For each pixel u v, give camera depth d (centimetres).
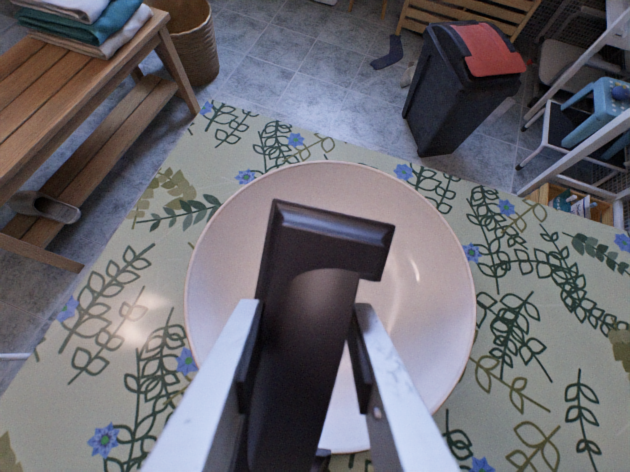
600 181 136.9
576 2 169.0
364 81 165.2
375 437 6.1
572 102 132.2
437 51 112.3
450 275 22.5
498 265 27.2
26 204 100.5
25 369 21.3
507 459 21.2
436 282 23.3
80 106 88.9
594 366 24.2
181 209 27.1
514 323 25.2
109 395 21.0
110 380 21.4
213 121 31.4
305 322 8.2
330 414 19.1
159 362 22.1
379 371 6.4
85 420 20.3
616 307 26.4
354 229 9.1
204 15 144.0
